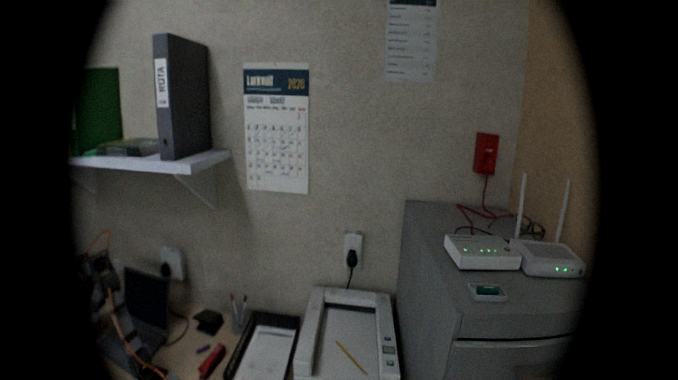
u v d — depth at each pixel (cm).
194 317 112.2
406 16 90.5
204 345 108.4
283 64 99.1
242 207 114.9
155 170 84.0
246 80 102.0
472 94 93.4
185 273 126.0
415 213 90.7
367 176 105.1
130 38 104.1
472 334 46.9
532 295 49.5
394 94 97.0
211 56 102.0
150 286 111.2
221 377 95.6
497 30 87.2
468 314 46.0
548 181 75.2
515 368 44.9
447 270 58.8
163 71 78.9
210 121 108.1
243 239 118.4
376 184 105.3
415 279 80.2
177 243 124.0
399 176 103.5
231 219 117.0
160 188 118.5
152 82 107.4
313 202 110.3
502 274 57.0
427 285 66.8
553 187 72.6
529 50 85.4
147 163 83.9
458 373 47.1
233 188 113.5
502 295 49.5
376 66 95.7
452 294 50.9
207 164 92.3
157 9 100.0
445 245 67.0
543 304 46.6
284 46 98.0
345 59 96.5
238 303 121.1
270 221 114.7
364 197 107.1
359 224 110.0
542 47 77.3
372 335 95.3
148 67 106.1
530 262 54.8
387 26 92.1
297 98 101.1
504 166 97.4
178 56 83.1
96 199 126.3
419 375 67.2
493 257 57.2
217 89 104.7
